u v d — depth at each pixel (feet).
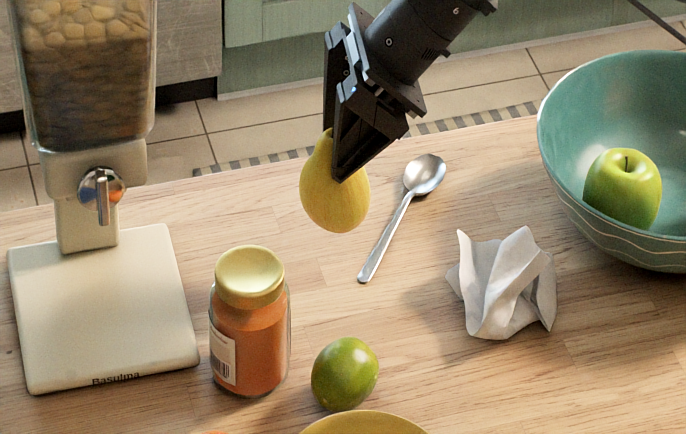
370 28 5.542
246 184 6.321
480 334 5.764
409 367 5.742
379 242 6.101
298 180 6.342
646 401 5.666
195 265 6.037
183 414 5.585
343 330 5.847
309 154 11.206
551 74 11.838
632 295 5.988
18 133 11.306
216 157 11.193
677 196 6.289
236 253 5.521
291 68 11.595
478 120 11.470
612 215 5.883
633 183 5.849
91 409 5.590
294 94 11.634
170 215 6.203
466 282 5.882
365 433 5.339
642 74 6.378
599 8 12.026
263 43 11.424
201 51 11.014
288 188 6.312
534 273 5.735
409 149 6.470
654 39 12.123
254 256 5.513
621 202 5.857
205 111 11.496
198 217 6.199
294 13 11.095
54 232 6.132
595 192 5.894
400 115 5.566
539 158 6.453
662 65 6.373
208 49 11.020
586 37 12.121
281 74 11.599
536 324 5.885
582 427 5.586
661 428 5.590
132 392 5.642
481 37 11.885
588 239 5.975
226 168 11.098
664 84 6.388
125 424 5.552
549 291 5.880
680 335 5.867
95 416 5.571
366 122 5.603
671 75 6.379
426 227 6.191
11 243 6.090
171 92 11.475
